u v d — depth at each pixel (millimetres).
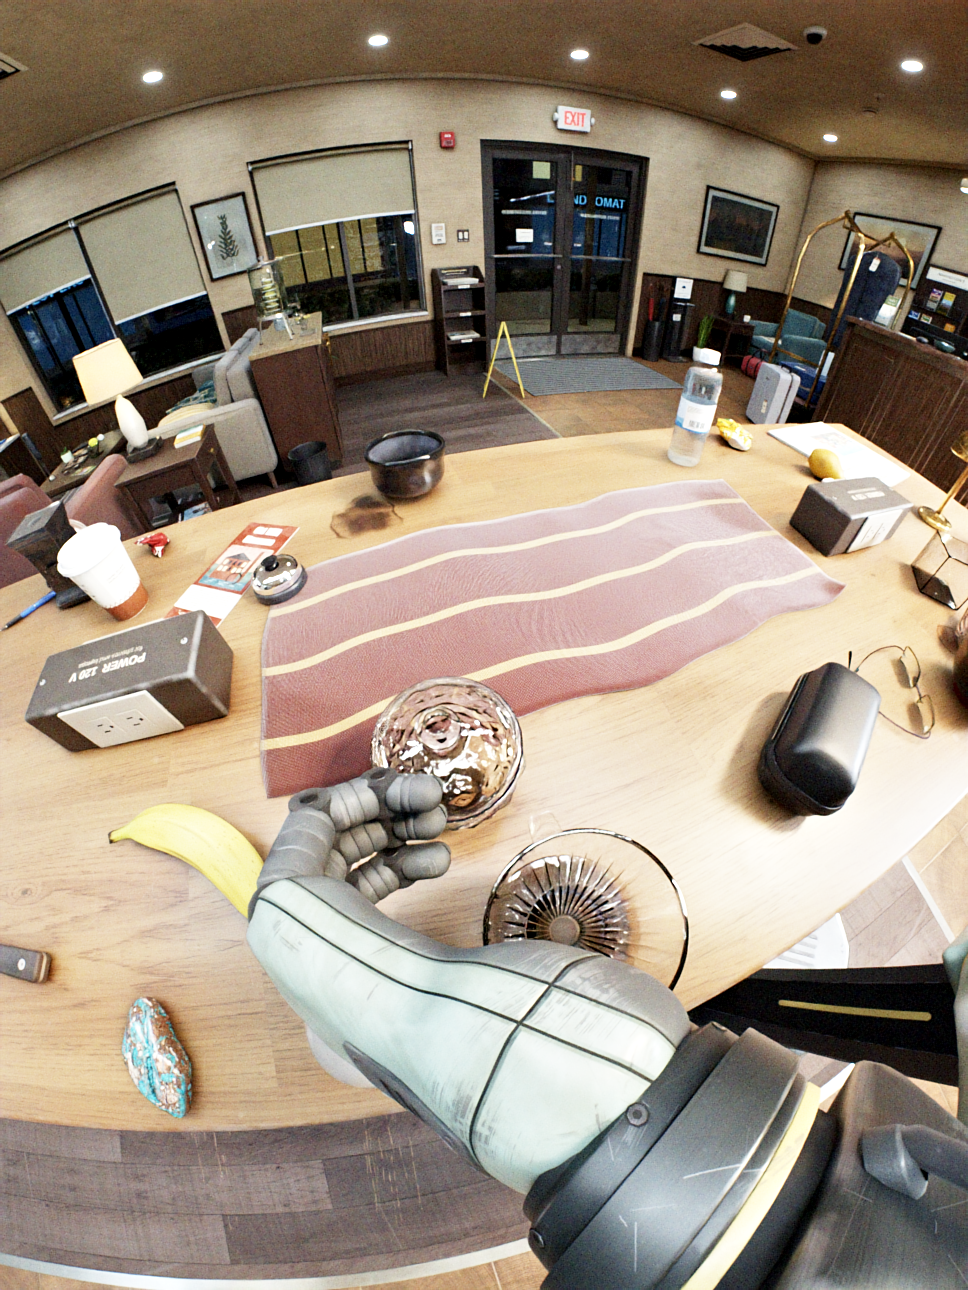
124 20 708
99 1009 209
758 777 314
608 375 3740
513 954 72
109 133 1574
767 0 746
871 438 2149
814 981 376
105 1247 351
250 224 2474
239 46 1179
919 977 240
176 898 276
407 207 2778
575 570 500
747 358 3922
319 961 84
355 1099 188
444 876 293
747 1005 476
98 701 320
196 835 274
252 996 231
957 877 817
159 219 2239
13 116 962
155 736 378
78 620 504
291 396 2138
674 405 3212
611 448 716
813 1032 325
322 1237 460
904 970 268
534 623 449
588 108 2253
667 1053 51
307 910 96
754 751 336
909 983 244
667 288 3511
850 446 755
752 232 3253
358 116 2068
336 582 507
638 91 2075
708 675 393
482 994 64
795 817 291
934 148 1431
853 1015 286
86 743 356
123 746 370
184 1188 496
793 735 281
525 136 2408
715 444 736
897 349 1727
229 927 264
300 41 1272
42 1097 154
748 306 3985
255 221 2483
